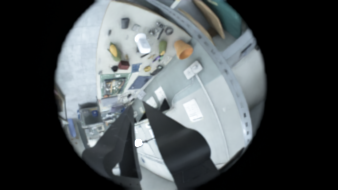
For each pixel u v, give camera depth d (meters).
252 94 0.340
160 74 1.021
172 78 0.893
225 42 0.454
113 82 0.750
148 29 0.434
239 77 0.421
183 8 0.303
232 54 0.179
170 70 0.900
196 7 0.302
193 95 0.732
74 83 1.216
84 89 1.603
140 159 2.226
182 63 0.780
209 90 0.617
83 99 1.924
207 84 0.625
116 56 0.446
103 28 0.290
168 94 0.960
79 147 2.430
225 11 0.185
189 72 0.706
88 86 1.612
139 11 0.301
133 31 0.404
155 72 0.967
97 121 2.521
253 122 0.211
